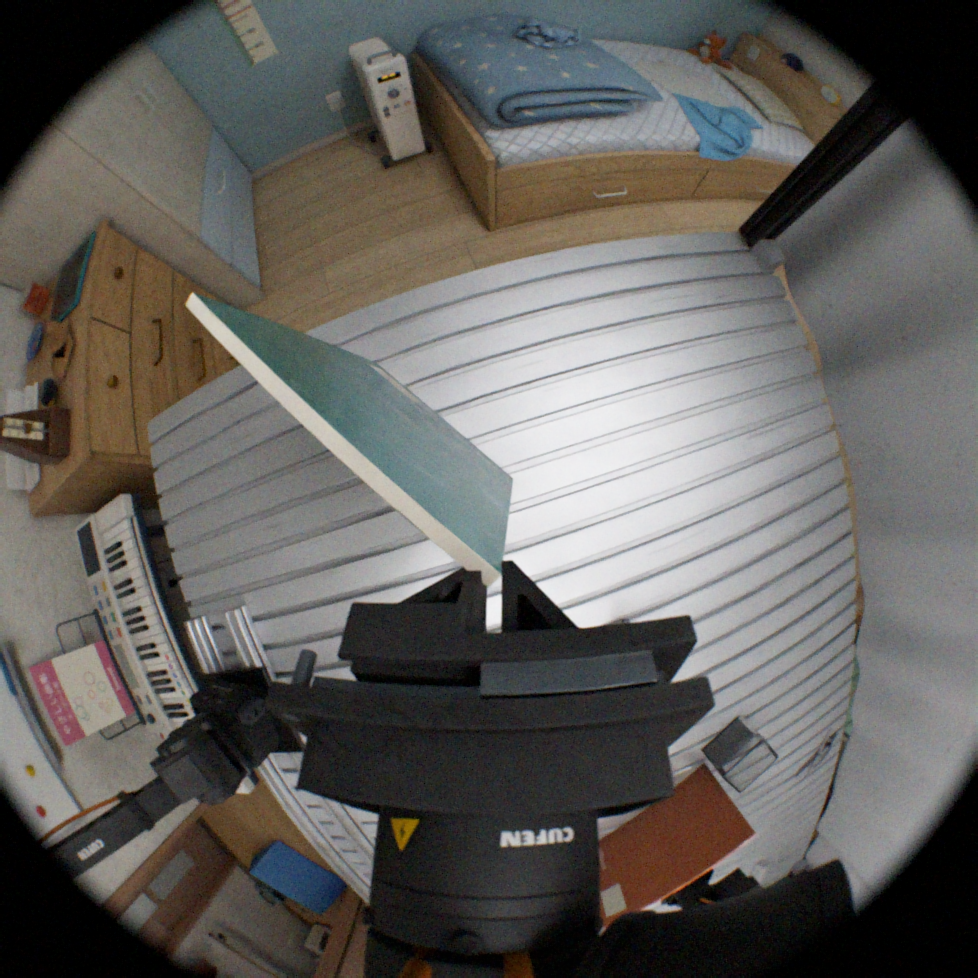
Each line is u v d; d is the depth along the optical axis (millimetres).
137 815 157
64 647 508
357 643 88
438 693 84
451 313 445
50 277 490
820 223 308
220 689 390
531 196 1139
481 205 1225
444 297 445
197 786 232
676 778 437
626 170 1050
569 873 50
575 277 440
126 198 499
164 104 472
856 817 305
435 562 446
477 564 132
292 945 1015
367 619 94
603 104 789
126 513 645
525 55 681
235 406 454
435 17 707
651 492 439
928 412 237
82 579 659
